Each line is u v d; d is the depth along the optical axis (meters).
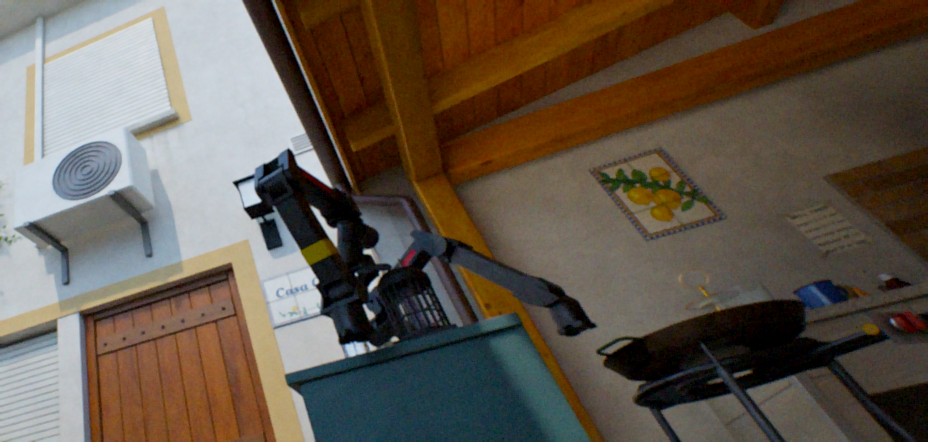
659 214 2.500
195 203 3.552
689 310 2.133
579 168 2.755
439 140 3.088
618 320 2.349
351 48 2.416
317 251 1.098
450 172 2.767
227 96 3.969
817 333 1.559
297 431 2.584
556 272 2.539
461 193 2.916
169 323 3.228
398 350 1.053
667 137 2.676
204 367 3.012
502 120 3.055
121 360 3.227
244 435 2.743
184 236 3.443
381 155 3.050
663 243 2.440
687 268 2.356
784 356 1.325
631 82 2.656
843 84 2.512
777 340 1.334
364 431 1.010
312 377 1.086
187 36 4.521
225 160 3.652
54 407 3.257
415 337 1.142
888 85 2.442
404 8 1.928
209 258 3.281
